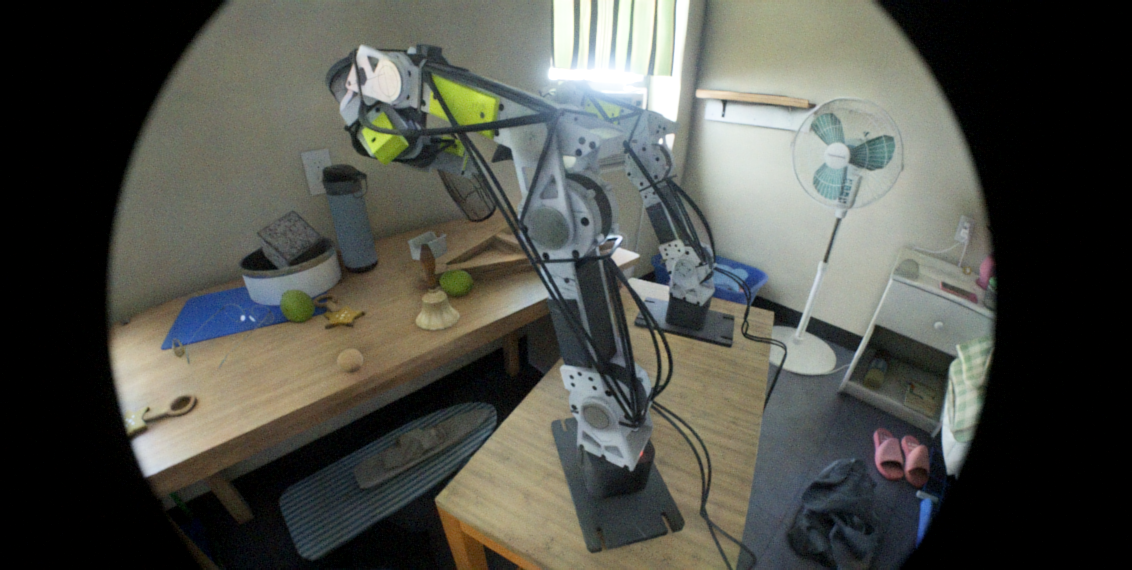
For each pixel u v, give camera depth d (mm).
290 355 642
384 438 1344
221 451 471
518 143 335
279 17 757
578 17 1376
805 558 983
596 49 1559
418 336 698
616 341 462
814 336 1926
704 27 1826
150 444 445
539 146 326
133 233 709
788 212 1869
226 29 689
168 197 744
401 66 370
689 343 807
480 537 484
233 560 932
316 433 1236
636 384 394
